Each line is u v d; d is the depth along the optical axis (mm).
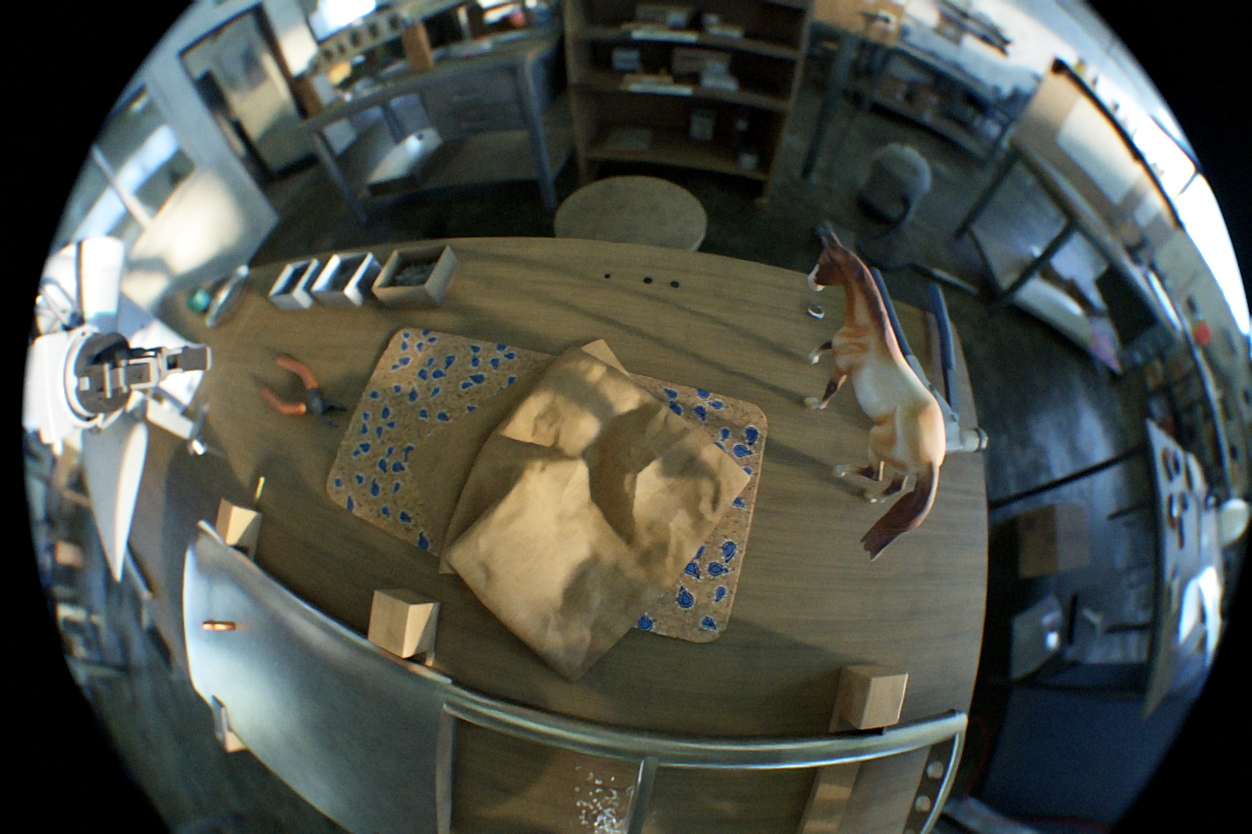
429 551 292
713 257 410
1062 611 859
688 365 358
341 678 201
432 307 387
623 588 283
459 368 356
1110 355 1220
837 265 229
